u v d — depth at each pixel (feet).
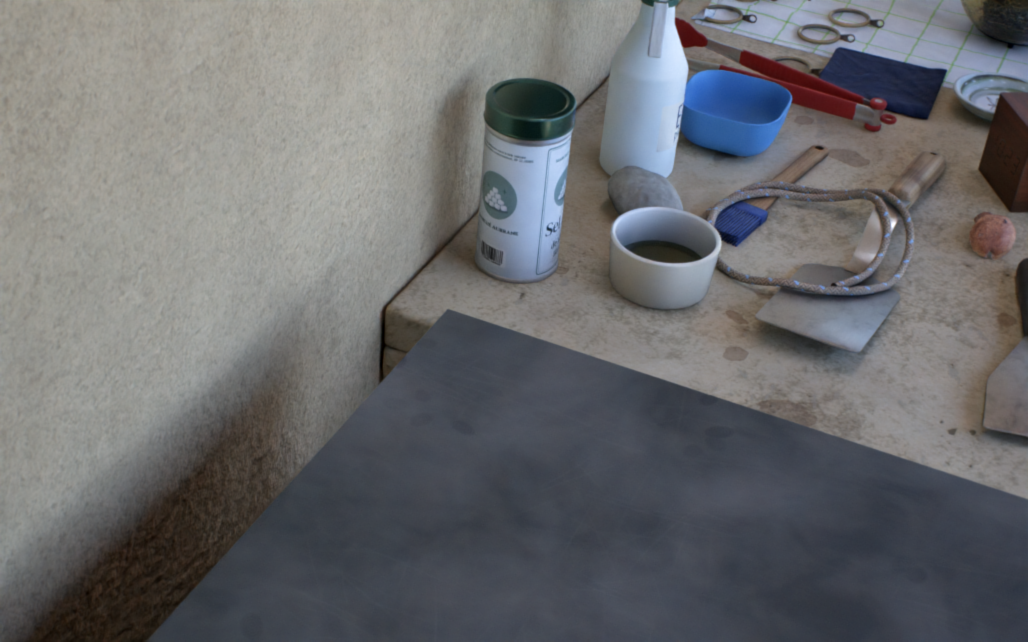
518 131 3.877
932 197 4.694
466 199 4.349
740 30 5.569
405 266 4.082
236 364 3.363
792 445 3.160
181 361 3.138
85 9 2.509
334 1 3.278
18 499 2.753
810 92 5.044
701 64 5.180
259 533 2.831
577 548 2.864
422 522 2.888
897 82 5.290
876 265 4.282
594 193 4.558
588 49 4.952
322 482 2.956
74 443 2.865
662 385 3.289
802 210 4.571
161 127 2.814
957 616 2.800
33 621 2.923
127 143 2.730
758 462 3.107
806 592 2.818
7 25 2.347
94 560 3.060
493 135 3.936
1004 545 2.965
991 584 2.875
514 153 3.919
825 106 5.042
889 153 4.902
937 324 4.138
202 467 3.362
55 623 2.998
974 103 5.170
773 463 3.108
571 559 2.839
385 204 3.840
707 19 5.599
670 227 4.240
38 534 2.847
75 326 2.752
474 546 2.847
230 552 2.786
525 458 3.060
